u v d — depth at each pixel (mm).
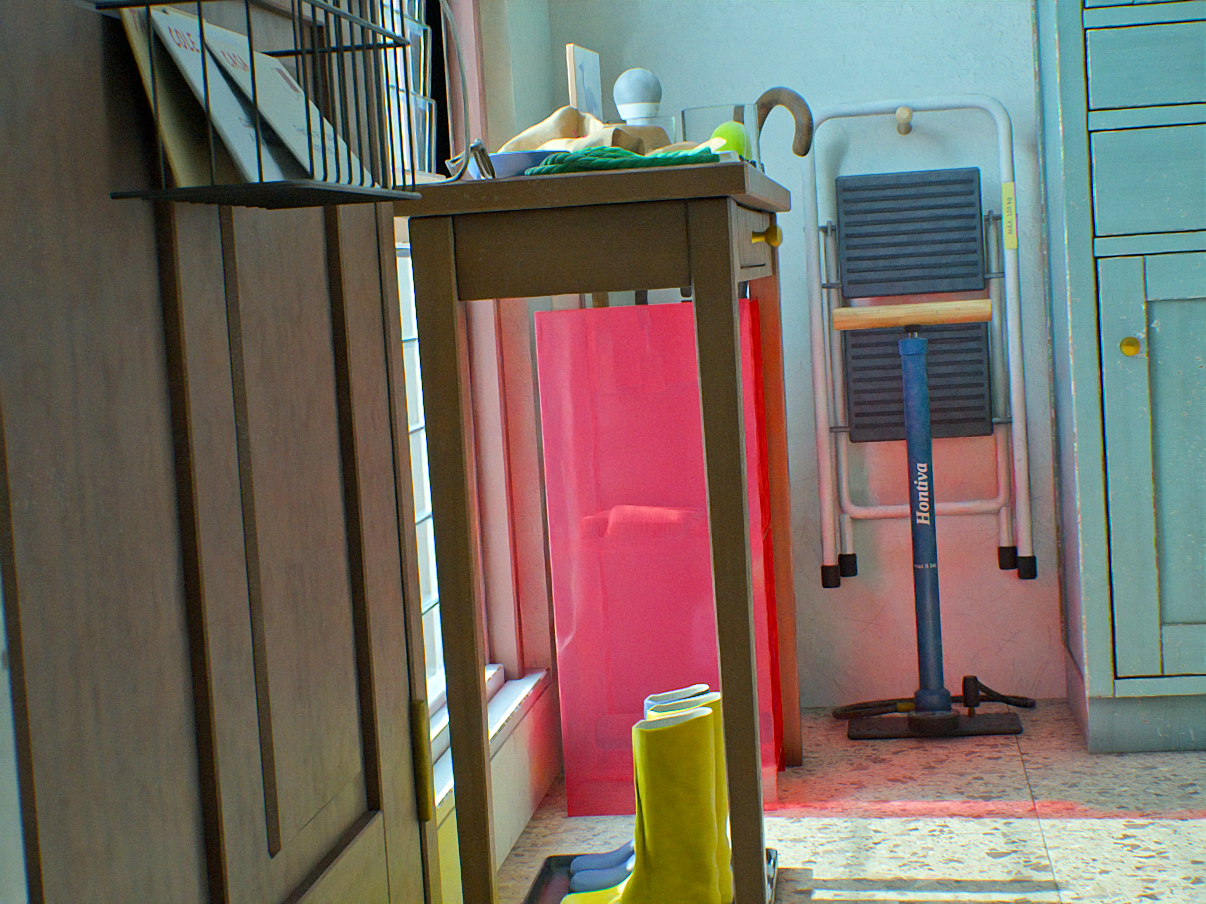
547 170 1985
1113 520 2706
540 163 2193
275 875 1455
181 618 1293
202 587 1302
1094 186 2675
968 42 3069
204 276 1335
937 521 3131
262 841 1391
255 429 1439
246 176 1219
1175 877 2223
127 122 1225
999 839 2407
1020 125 3070
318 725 1554
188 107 1259
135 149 1236
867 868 2327
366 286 1747
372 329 1760
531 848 2495
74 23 1152
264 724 1436
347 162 1407
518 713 2596
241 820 1350
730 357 1946
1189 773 2646
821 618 3164
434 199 1947
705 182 1916
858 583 3153
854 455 3138
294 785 1485
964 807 2554
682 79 3122
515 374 2823
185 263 1300
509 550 2754
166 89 1228
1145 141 2663
